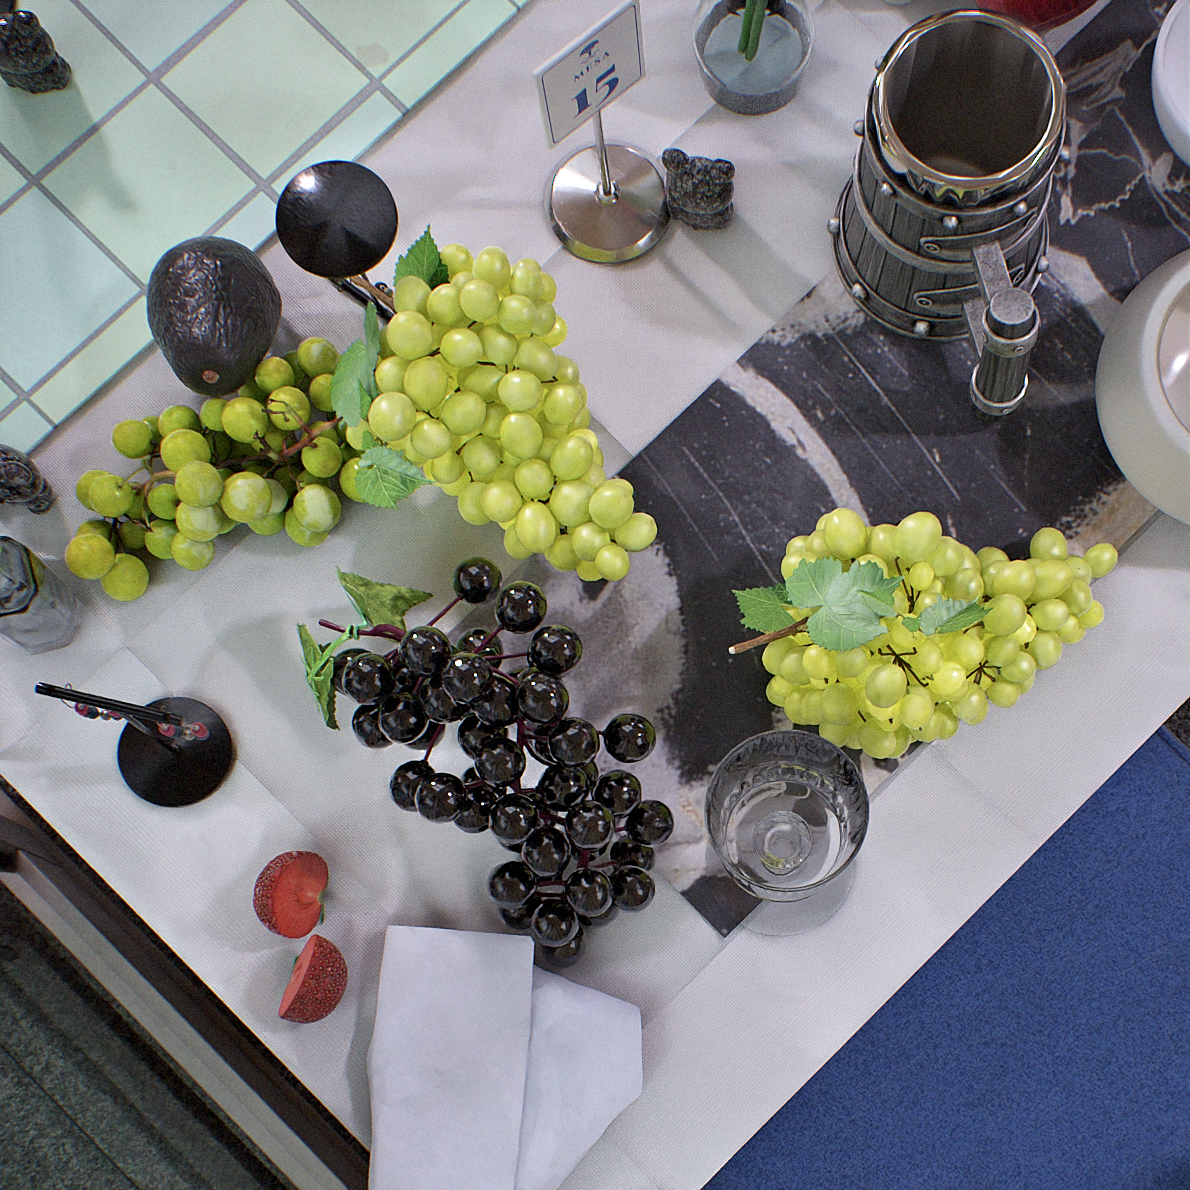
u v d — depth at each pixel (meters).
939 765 1.099
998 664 1.046
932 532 1.003
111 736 1.097
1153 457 1.058
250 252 1.099
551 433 1.044
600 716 1.100
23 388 1.125
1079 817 1.368
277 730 1.099
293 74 1.156
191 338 1.055
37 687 0.980
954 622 0.997
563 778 1.008
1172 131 1.100
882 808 1.095
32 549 1.114
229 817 1.091
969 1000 1.351
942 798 1.096
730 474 1.122
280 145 1.149
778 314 1.140
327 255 1.020
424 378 1.013
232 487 1.057
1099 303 1.140
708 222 1.132
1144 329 1.054
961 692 1.036
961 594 1.040
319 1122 1.804
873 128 1.009
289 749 1.098
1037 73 1.013
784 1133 1.330
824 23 1.168
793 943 1.082
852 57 1.165
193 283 1.067
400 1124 1.041
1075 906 1.358
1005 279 1.041
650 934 1.083
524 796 0.996
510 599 0.980
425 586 1.113
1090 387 1.132
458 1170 1.036
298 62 1.157
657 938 1.083
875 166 1.016
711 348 1.136
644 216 1.139
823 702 1.025
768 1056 1.070
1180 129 1.090
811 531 1.118
